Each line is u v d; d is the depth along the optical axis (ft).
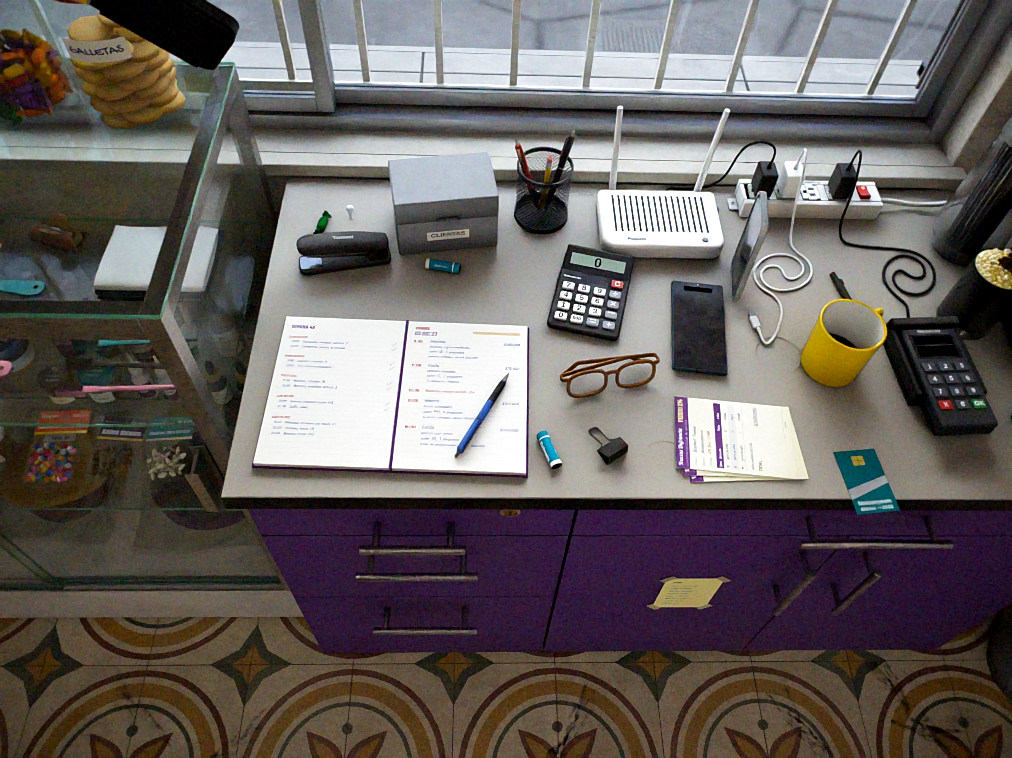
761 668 5.358
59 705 5.047
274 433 3.251
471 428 3.266
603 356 3.570
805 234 4.054
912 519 3.552
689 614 4.563
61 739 4.939
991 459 3.354
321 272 3.766
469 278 3.795
